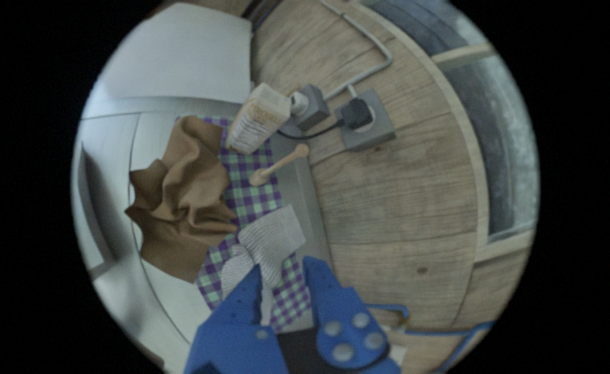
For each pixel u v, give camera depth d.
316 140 0.309
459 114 0.111
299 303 0.189
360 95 0.180
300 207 0.248
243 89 0.318
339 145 0.270
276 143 0.241
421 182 0.171
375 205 0.231
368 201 0.241
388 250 0.215
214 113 0.164
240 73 0.316
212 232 0.126
